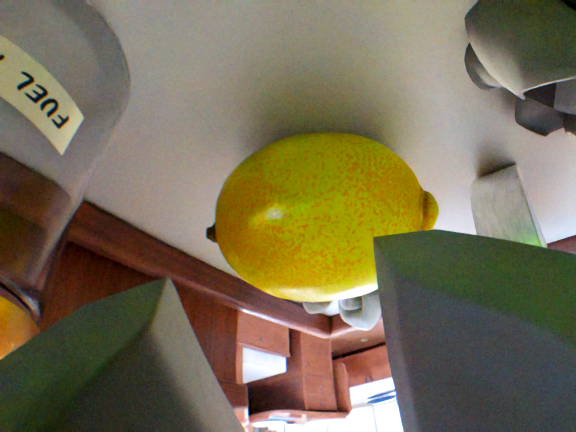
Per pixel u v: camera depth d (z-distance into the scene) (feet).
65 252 0.340
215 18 0.256
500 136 0.580
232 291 0.662
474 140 0.572
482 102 0.504
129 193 0.381
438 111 0.496
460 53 0.418
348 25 0.334
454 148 0.576
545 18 0.244
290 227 0.339
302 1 0.287
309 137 0.373
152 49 0.243
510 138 0.591
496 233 0.501
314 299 0.426
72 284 0.347
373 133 0.493
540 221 0.875
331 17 0.317
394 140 0.519
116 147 0.310
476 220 0.515
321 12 0.307
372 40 0.362
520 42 0.251
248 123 0.391
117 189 0.362
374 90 0.427
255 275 0.357
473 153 0.600
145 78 0.264
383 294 0.175
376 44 0.369
